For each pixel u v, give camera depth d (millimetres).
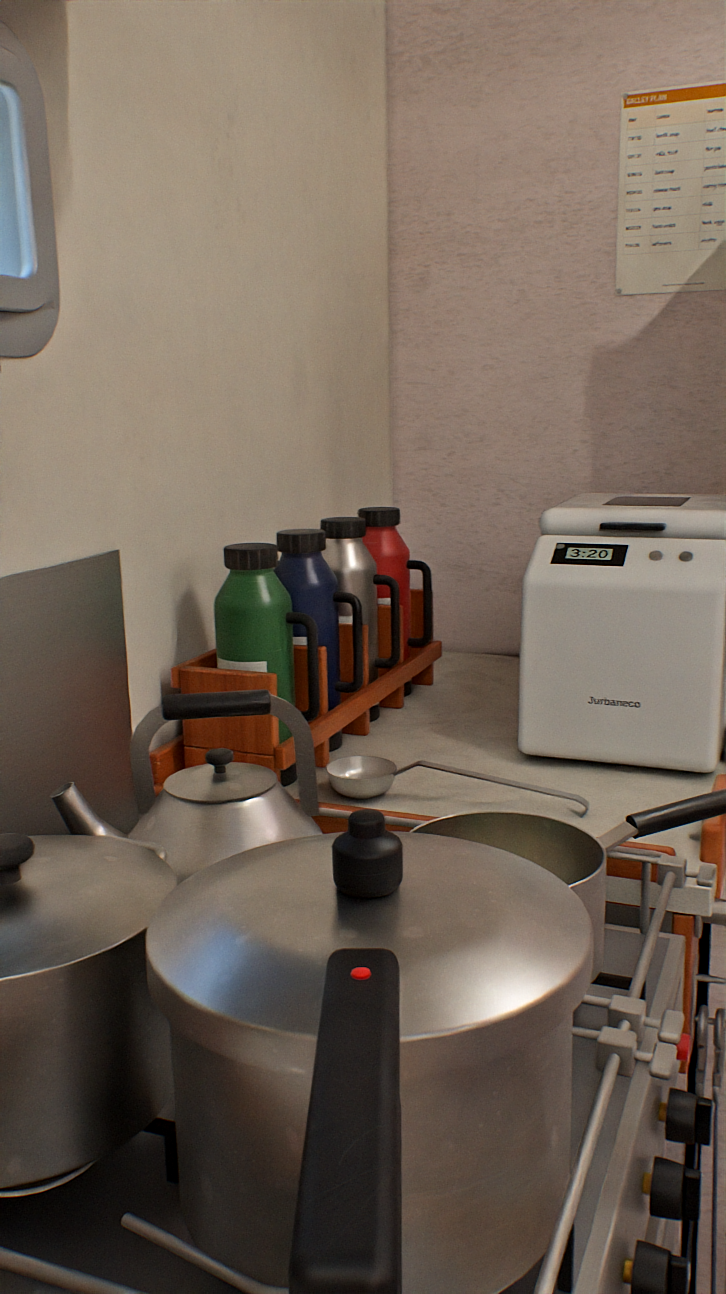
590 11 1736
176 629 1358
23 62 1039
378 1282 338
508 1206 553
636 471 1851
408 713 1650
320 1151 387
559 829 928
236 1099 539
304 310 1635
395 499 2017
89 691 1191
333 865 604
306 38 1588
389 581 1561
